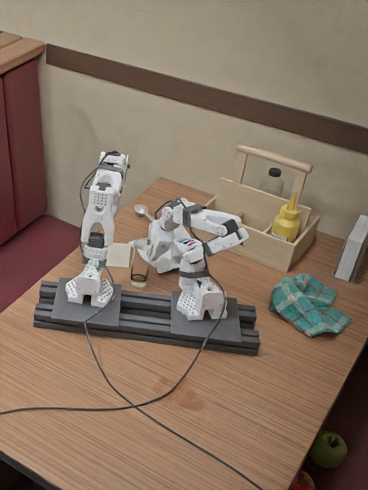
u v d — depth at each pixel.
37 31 2.188
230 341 1.513
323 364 1.520
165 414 1.410
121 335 1.578
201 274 1.557
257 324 1.622
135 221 1.959
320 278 1.756
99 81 2.135
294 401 1.437
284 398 1.443
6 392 1.457
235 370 1.506
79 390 1.461
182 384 1.473
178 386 1.468
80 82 2.179
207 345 1.547
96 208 1.556
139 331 1.561
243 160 1.795
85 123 2.241
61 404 1.431
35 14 2.163
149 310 1.636
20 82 2.158
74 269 1.787
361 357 1.924
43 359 1.533
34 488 2.149
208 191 2.081
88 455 1.331
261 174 1.952
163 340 1.563
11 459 1.331
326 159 1.821
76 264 1.803
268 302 1.683
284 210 1.726
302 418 1.401
